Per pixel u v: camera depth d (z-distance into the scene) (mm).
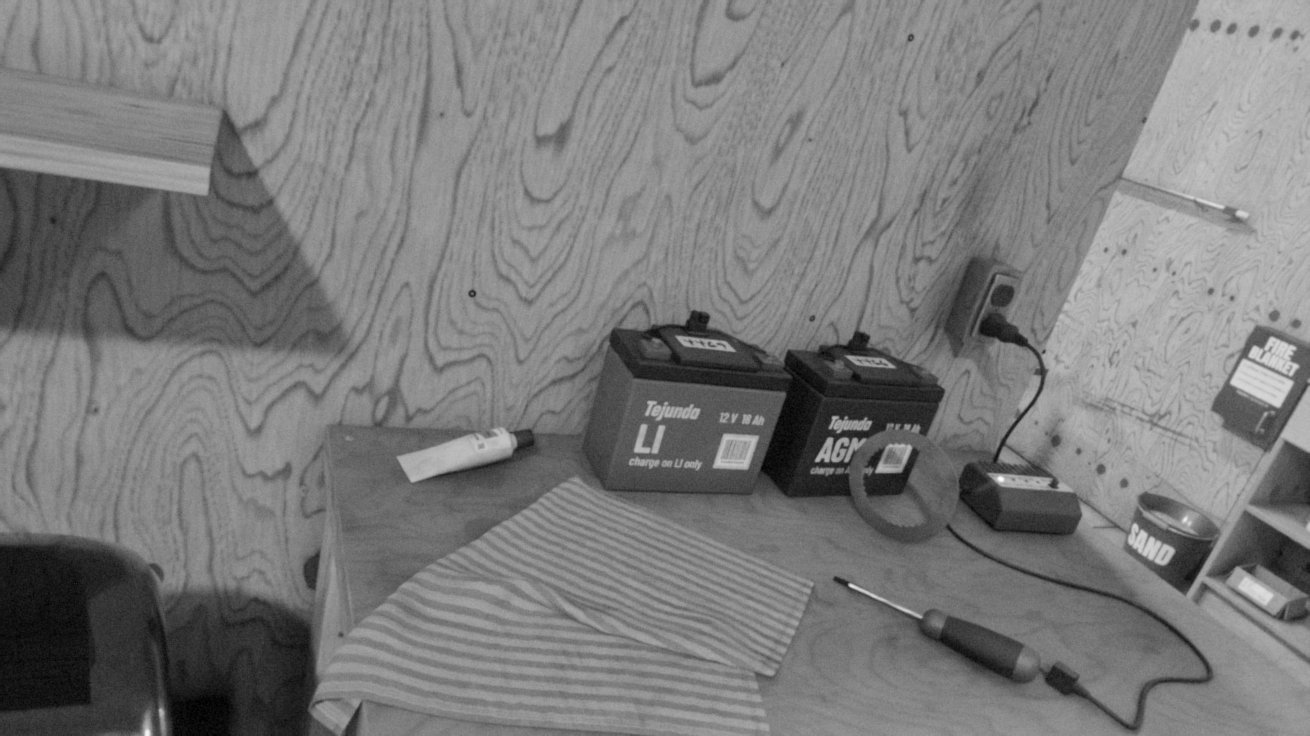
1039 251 1135
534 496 830
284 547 894
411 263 815
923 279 1076
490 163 802
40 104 558
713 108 865
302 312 795
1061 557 1009
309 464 864
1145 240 3440
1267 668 894
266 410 822
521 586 666
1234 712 801
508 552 731
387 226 791
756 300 990
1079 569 992
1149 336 3397
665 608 720
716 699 636
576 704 594
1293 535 2540
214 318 766
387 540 708
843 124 932
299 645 954
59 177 673
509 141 800
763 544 860
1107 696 772
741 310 988
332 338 817
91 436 769
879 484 1022
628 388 838
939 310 1111
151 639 544
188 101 679
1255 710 814
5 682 469
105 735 466
